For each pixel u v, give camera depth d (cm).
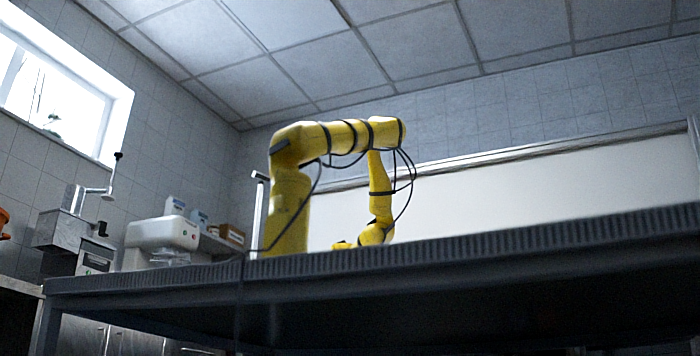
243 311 137.5
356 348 206.9
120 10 280.7
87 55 277.9
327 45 310.3
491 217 209.2
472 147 316.6
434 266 85.6
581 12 273.5
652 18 272.5
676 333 157.5
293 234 106.3
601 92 293.3
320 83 346.9
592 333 169.5
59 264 208.9
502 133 311.5
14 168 227.1
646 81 283.3
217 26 295.0
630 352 234.1
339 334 171.6
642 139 192.9
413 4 276.0
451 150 322.1
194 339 178.5
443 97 340.2
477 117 323.3
